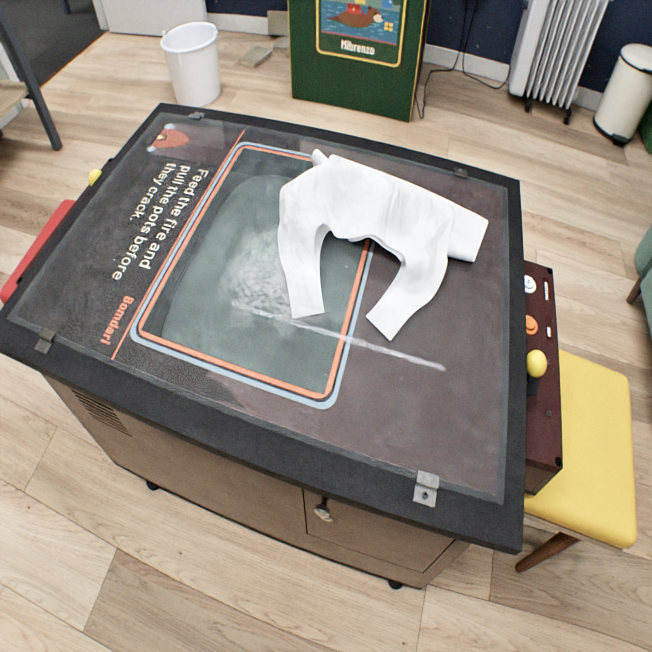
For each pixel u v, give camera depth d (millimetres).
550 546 834
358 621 951
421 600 975
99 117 2107
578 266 1572
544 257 1591
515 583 987
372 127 2023
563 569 999
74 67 2458
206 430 520
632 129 2021
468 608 961
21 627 904
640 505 1080
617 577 982
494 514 468
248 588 986
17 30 2838
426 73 2356
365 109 2078
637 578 979
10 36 1564
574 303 1472
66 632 904
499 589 982
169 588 975
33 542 1008
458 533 458
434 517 468
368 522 618
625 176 1918
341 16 1795
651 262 1285
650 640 907
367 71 1939
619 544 631
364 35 1824
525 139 2032
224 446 510
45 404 1225
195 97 2078
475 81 2338
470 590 984
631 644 903
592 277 1544
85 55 2550
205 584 986
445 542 585
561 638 914
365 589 990
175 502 1092
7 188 1803
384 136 1984
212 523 1067
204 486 788
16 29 2849
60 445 1157
